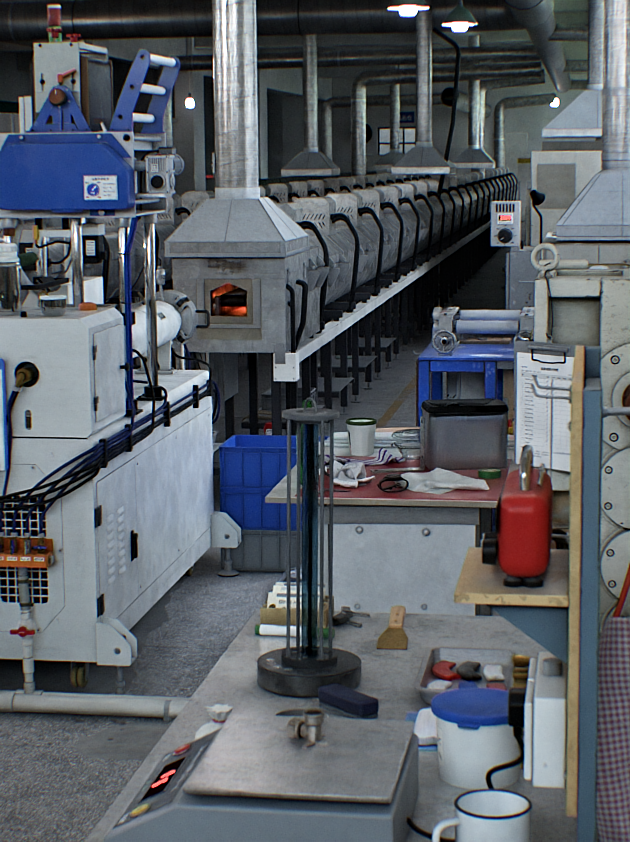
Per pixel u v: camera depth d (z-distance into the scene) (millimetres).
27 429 5075
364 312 10475
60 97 5332
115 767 4603
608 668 2035
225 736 2104
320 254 9260
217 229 7795
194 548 6388
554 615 1845
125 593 5437
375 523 4523
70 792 4425
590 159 13693
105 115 5624
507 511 1833
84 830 4174
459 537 4498
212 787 1934
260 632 2927
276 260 7793
